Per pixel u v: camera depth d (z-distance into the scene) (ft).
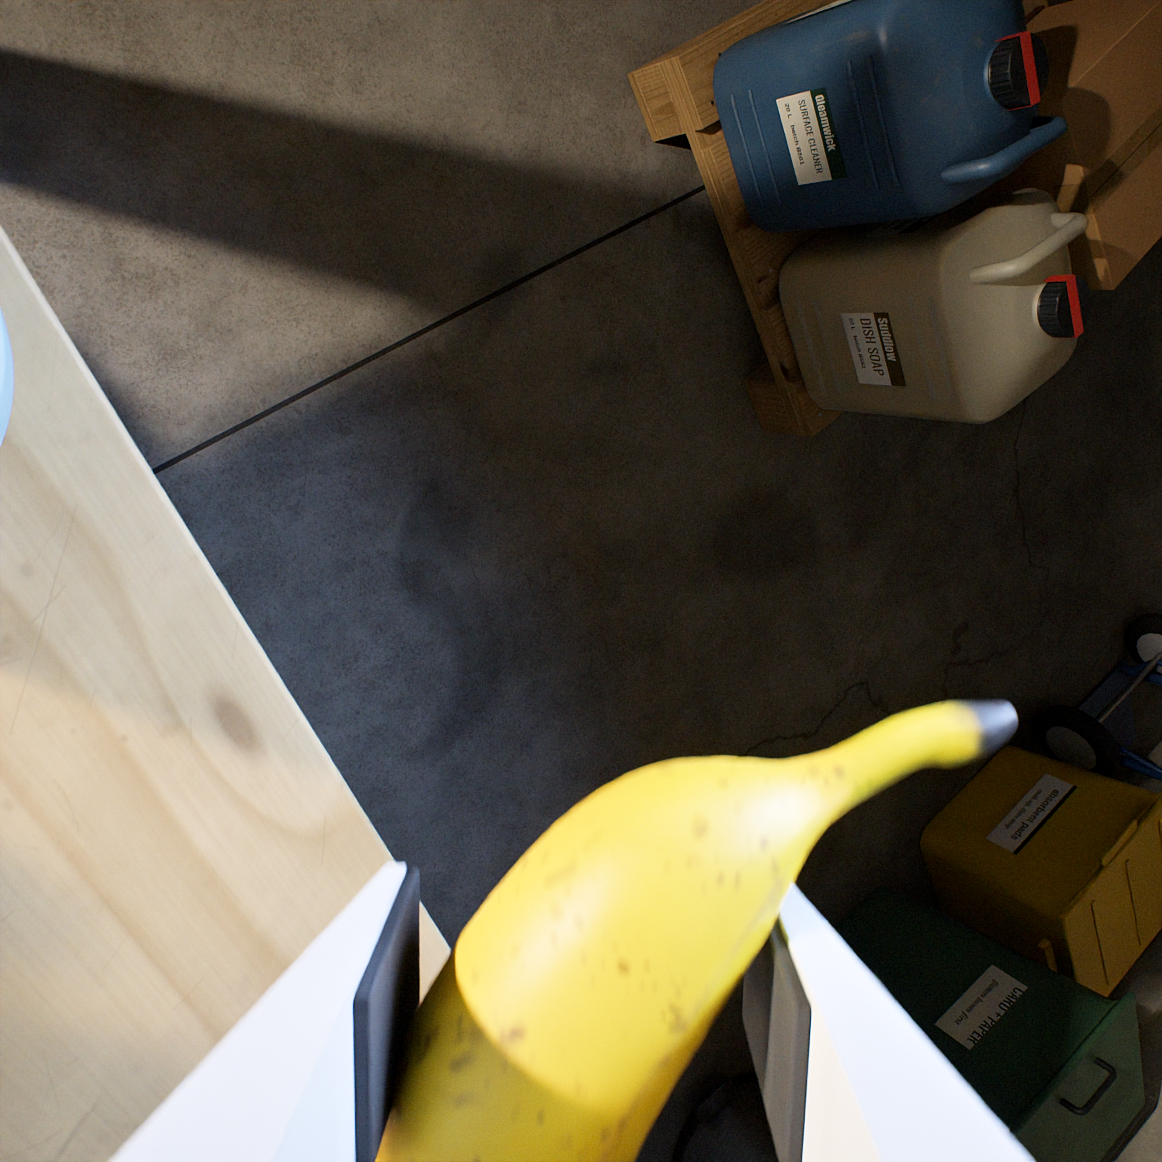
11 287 0.998
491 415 4.525
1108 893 6.174
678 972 0.370
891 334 4.300
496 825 5.010
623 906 0.372
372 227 4.054
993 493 6.689
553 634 4.960
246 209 3.779
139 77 3.493
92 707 1.124
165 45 3.515
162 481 3.817
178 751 1.187
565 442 4.768
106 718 1.134
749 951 0.389
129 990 1.214
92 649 1.111
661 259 4.851
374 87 3.942
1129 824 6.193
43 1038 1.168
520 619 4.836
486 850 5.009
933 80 3.588
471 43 4.118
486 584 4.692
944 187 3.784
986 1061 5.470
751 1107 6.206
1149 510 7.861
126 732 1.150
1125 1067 5.610
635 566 5.153
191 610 1.162
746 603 5.640
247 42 3.658
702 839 0.382
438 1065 0.381
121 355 3.649
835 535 5.925
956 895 7.013
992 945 6.132
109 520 1.093
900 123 3.652
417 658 4.574
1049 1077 5.232
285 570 4.153
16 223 3.384
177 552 1.140
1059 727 7.268
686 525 5.282
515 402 4.578
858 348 4.509
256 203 3.793
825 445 5.725
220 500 3.950
